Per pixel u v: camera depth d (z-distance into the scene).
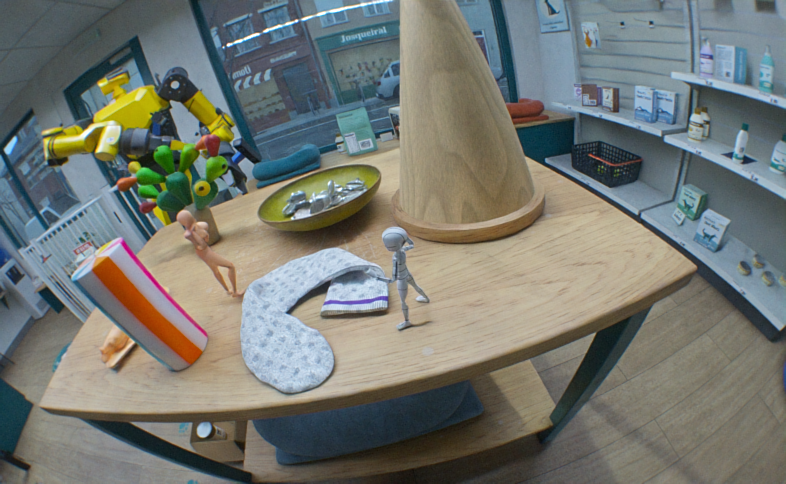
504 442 0.571
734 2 0.379
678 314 0.879
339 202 0.447
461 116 0.275
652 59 1.009
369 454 0.614
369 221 0.422
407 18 0.239
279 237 0.447
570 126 2.003
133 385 0.236
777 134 0.523
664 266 0.225
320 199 0.413
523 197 0.328
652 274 0.223
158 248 0.567
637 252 0.251
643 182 1.498
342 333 0.259
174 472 0.734
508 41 1.922
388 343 0.240
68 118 1.441
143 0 1.117
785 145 0.474
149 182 0.393
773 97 0.398
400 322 0.256
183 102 0.839
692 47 0.734
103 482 0.624
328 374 0.220
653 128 1.050
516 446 0.711
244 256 0.423
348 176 0.511
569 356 0.918
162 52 1.449
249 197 0.673
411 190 0.348
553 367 0.903
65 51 1.075
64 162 0.539
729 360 0.628
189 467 0.427
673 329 0.839
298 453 0.550
